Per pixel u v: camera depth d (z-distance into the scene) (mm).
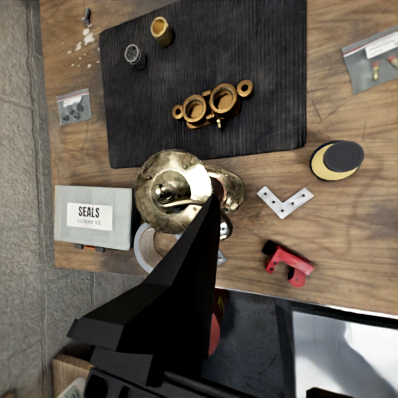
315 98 309
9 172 463
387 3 279
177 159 153
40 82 532
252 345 1235
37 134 519
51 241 544
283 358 729
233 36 344
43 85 538
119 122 429
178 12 376
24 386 487
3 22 462
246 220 347
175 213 153
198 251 93
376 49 276
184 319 83
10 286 463
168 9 383
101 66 441
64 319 579
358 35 291
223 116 337
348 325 338
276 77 323
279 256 310
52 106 497
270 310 1193
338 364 344
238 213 352
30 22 516
